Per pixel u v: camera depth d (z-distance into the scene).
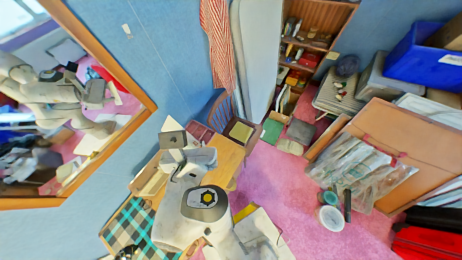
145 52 0.498
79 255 0.685
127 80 0.471
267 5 0.897
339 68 1.496
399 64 1.083
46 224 0.487
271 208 1.376
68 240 0.592
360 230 1.219
